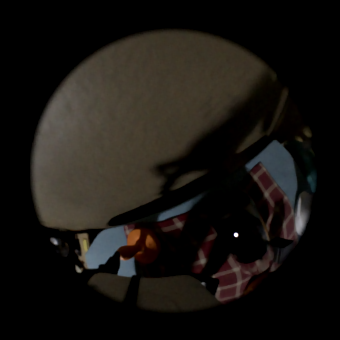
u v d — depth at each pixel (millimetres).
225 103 67
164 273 92
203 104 65
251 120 104
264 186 113
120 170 94
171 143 95
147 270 101
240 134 131
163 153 103
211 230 121
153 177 137
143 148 85
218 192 151
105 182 97
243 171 149
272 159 124
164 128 75
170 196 262
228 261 75
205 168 192
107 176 91
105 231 181
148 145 84
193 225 136
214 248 100
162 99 51
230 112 80
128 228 168
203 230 125
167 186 189
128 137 67
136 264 113
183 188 246
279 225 58
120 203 171
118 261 56
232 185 146
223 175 347
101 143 57
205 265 86
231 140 137
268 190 105
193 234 127
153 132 74
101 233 180
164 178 154
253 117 98
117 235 165
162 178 151
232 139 136
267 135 218
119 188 123
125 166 93
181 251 115
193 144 110
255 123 116
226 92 55
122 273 96
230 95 58
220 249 95
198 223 135
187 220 144
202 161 158
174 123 75
